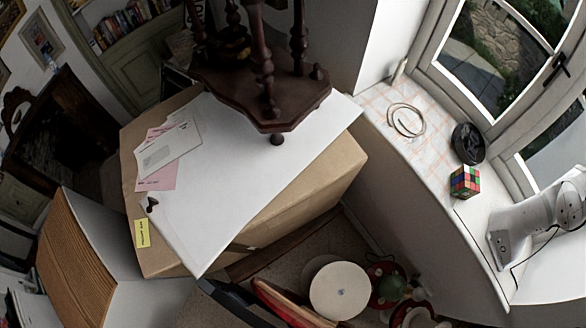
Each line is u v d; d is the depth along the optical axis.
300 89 0.458
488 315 0.426
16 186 0.669
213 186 0.478
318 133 0.539
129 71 1.281
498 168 0.520
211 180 0.485
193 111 0.580
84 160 1.475
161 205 0.454
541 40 0.188
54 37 0.519
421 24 0.532
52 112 1.109
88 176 1.480
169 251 0.408
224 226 0.437
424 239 0.699
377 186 0.841
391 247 1.012
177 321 1.014
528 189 0.412
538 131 0.319
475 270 0.470
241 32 0.457
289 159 0.507
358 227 1.262
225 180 0.485
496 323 0.377
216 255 0.410
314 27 0.612
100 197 1.391
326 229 1.326
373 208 0.979
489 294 0.415
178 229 0.430
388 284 0.782
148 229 0.426
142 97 1.549
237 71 0.491
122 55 1.124
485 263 0.405
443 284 0.685
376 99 0.658
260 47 0.315
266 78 0.375
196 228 0.433
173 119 0.570
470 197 0.474
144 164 0.502
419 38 0.576
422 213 0.644
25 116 0.558
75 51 0.760
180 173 0.493
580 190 0.108
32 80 0.525
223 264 0.743
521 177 0.435
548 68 0.206
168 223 0.437
